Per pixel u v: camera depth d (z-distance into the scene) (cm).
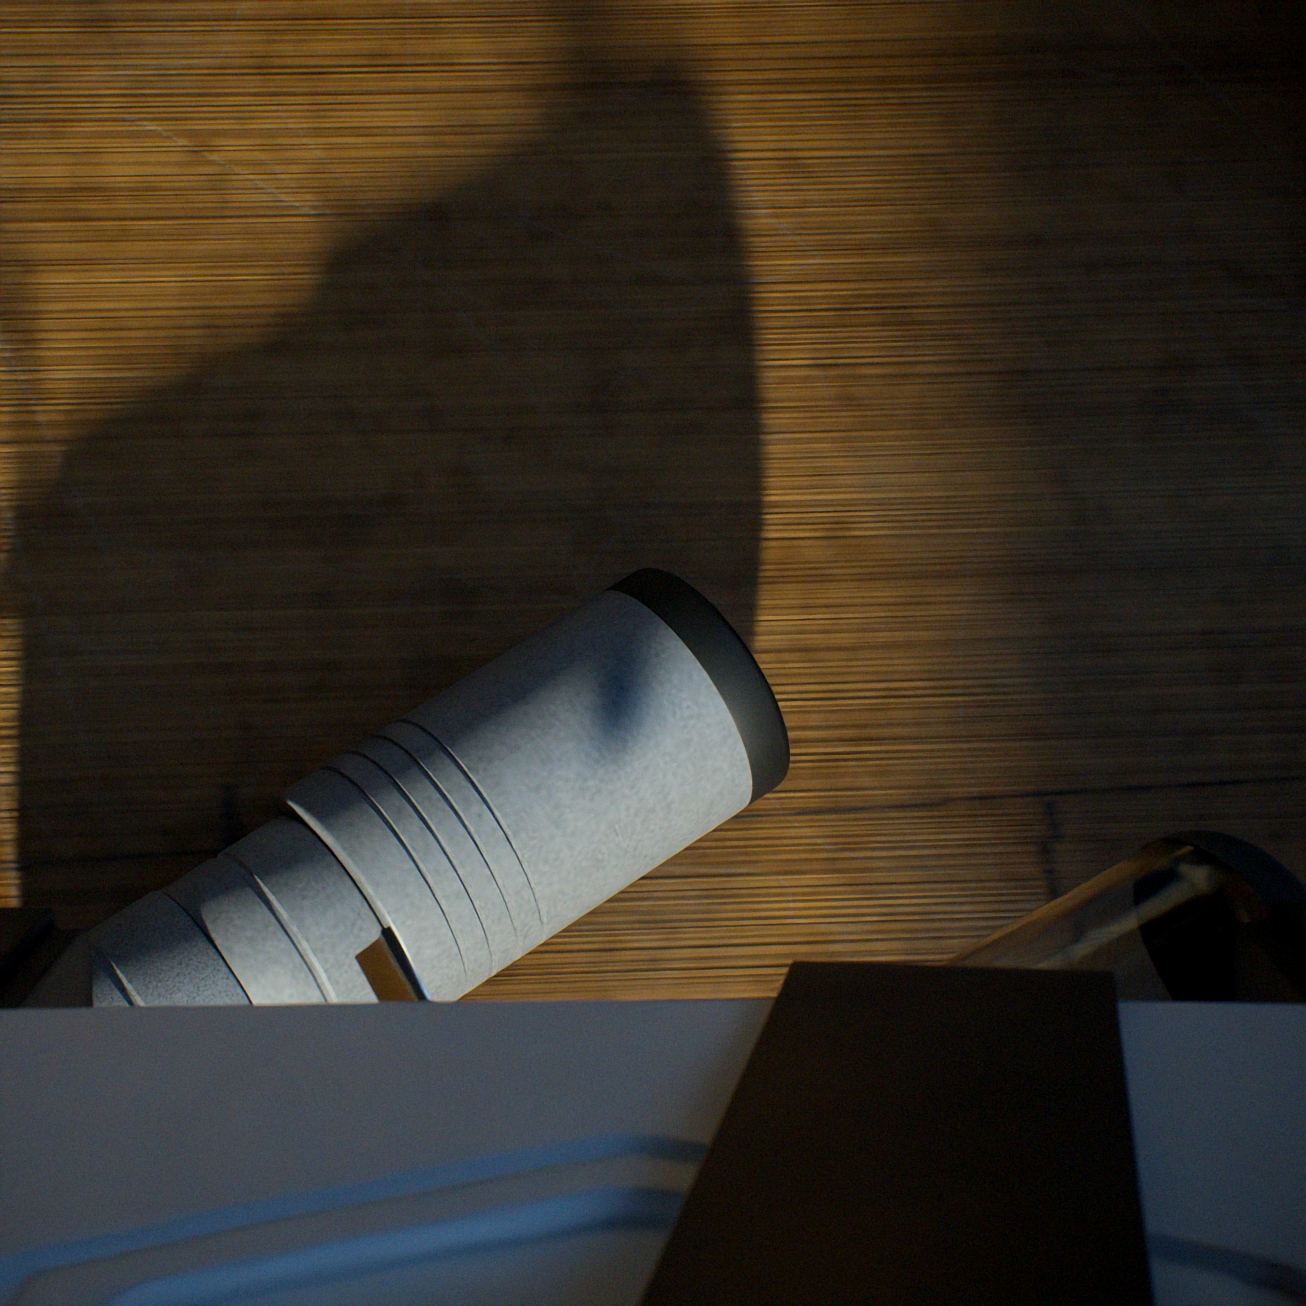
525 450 28.3
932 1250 7.8
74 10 30.7
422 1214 9.1
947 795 26.7
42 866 26.1
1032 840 26.5
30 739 26.7
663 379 28.8
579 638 24.9
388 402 28.5
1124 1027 11.0
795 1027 10.5
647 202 29.8
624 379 28.8
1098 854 26.5
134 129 30.0
